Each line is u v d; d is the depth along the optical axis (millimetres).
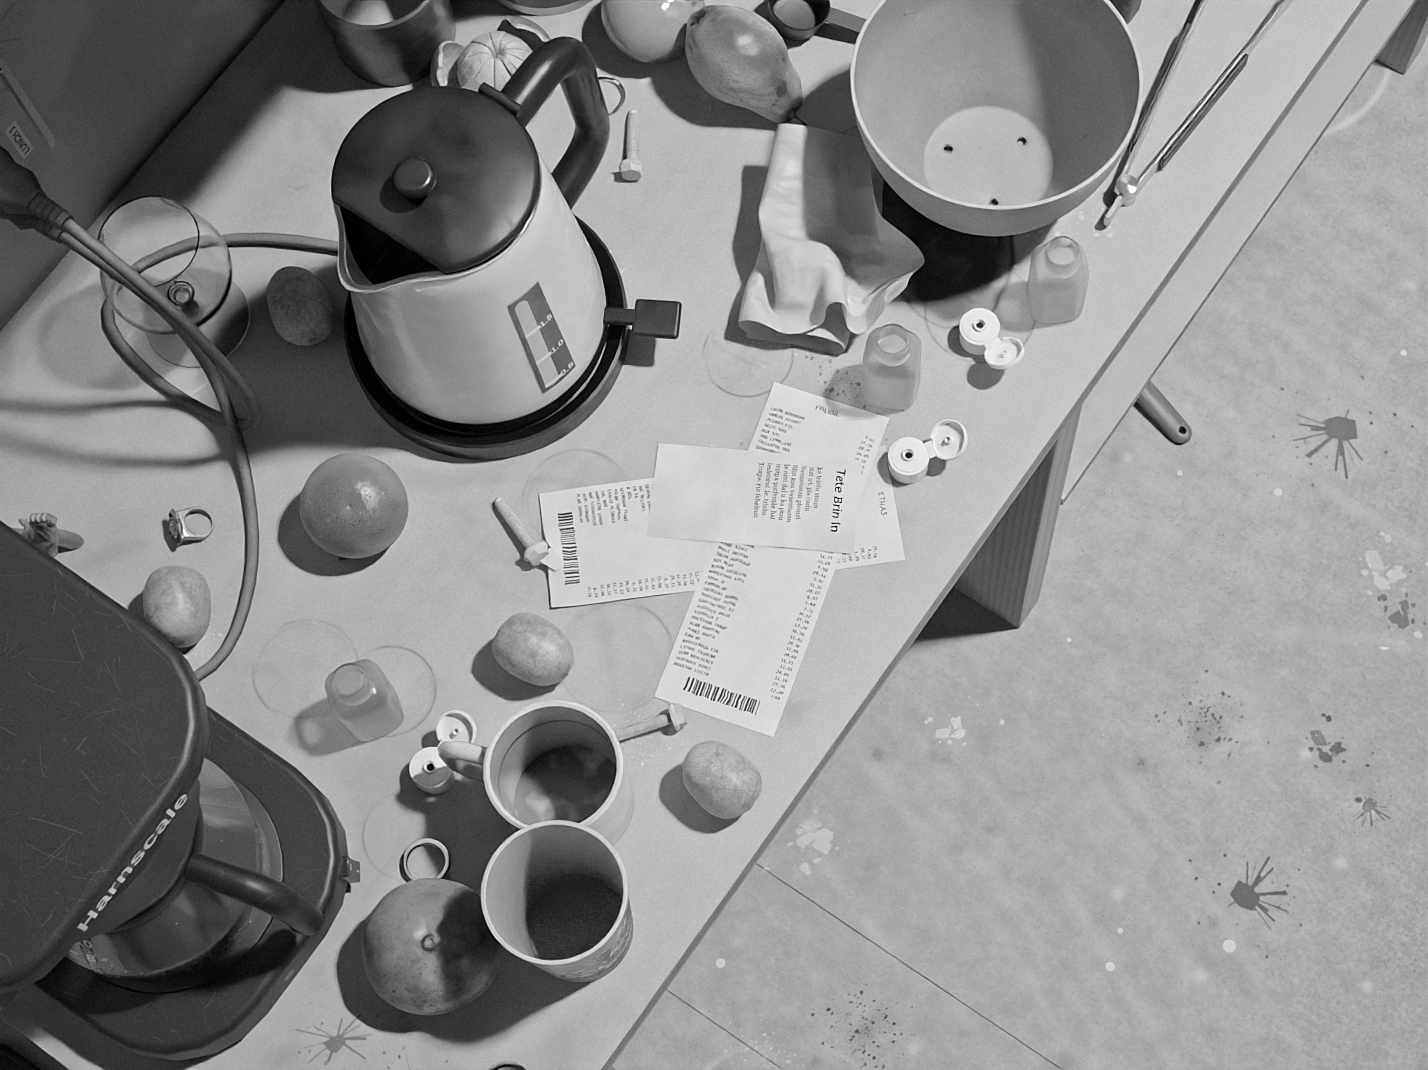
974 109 1636
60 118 1511
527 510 1551
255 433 1563
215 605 1528
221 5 1600
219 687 1512
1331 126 2661
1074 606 2491
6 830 1145
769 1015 2361
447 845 1485
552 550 1533
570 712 1426
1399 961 2388
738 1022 2359
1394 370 2576
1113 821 2425
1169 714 2459
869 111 1564
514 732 1429
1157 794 2434
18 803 1149
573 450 1563
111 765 1155
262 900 1302
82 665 1169
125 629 1175
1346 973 2383
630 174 1612
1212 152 1636
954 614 2486
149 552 1538
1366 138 2658
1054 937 2389
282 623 1525
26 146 1401
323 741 1503
